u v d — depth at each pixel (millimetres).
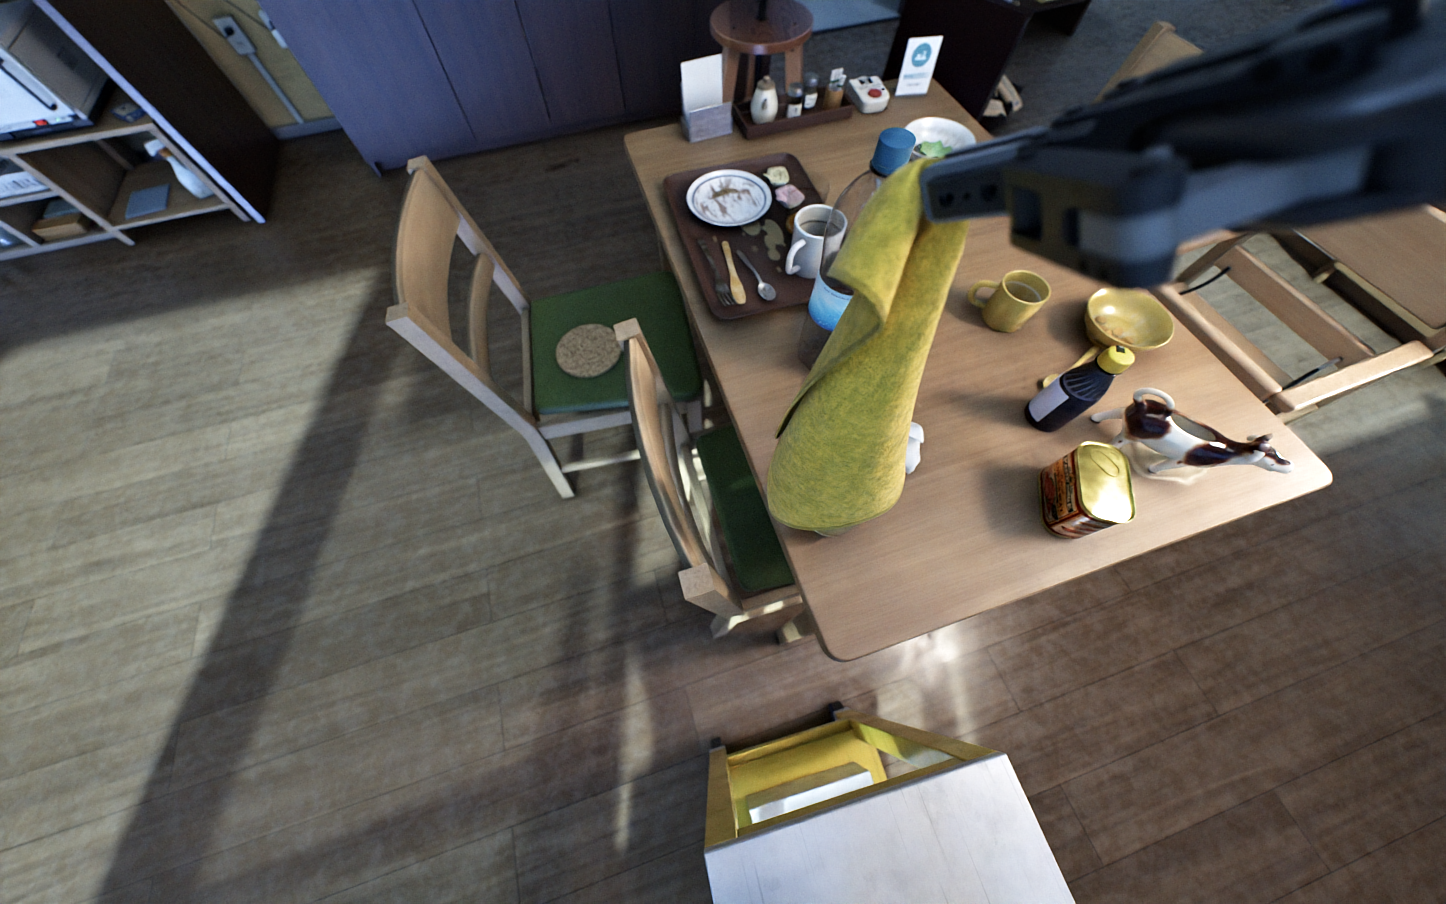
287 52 2017
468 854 1024
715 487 930
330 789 1081
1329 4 107
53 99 1523
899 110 1040
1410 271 766
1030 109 2267
